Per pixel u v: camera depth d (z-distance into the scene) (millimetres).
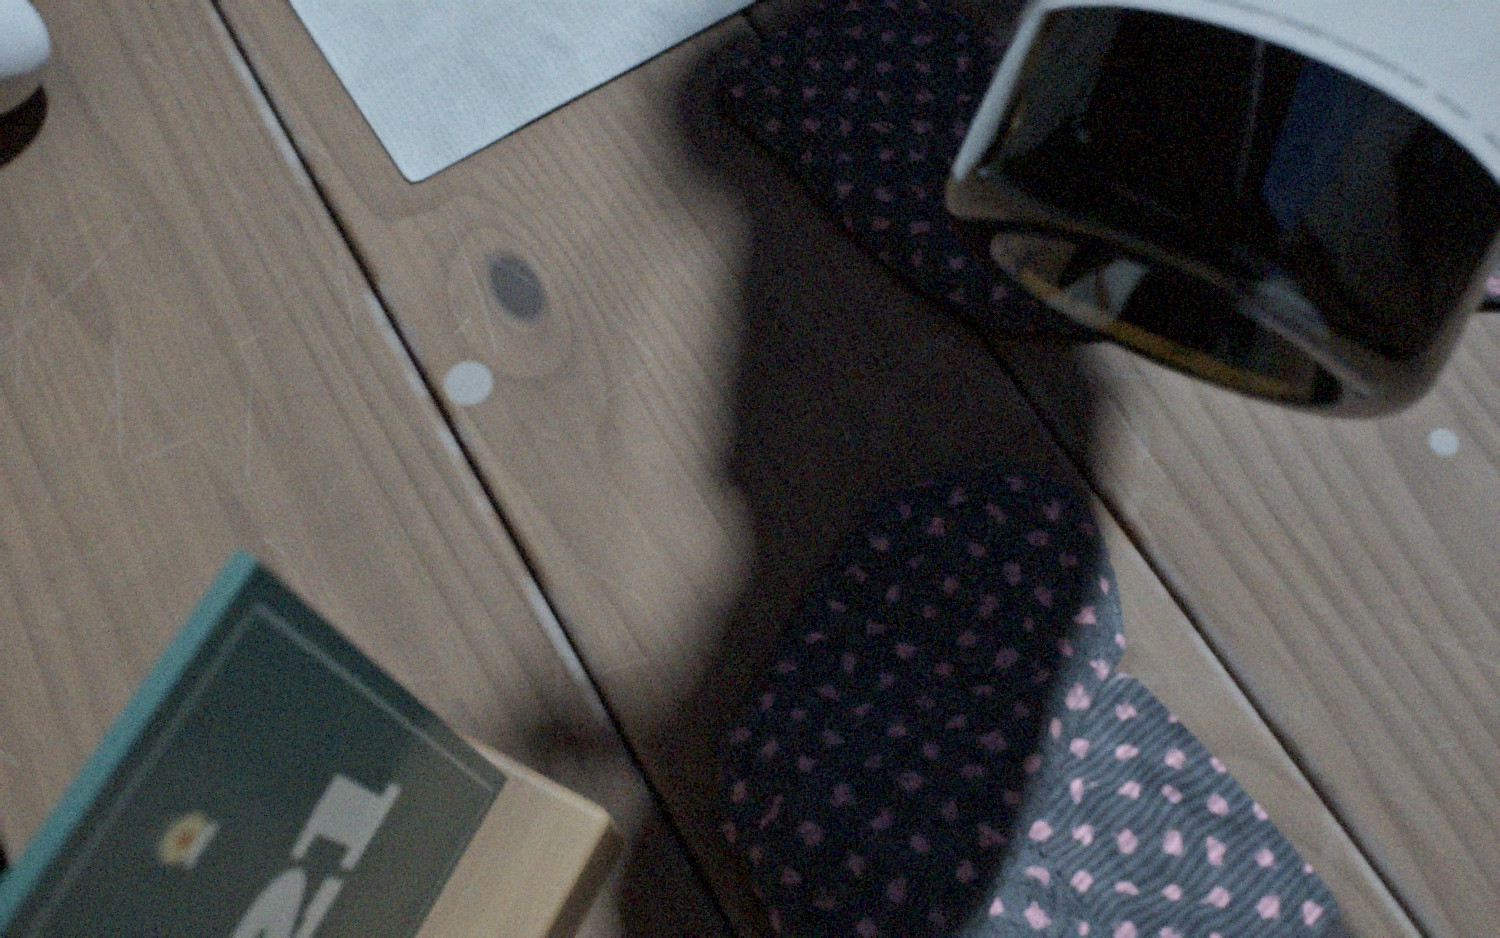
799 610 350
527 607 355
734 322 385
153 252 395
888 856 304
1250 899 318
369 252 394
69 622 355
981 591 346
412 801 249
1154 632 350
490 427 373
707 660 349
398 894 265
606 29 420
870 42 409
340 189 402
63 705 347
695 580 357
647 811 335
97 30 425
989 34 421
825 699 331
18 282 392
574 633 353
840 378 378
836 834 306
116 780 153
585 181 402
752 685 346
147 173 405
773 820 311
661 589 356
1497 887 327
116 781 153
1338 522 361
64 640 353
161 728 157
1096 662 336
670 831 335
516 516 364
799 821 309
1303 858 329
